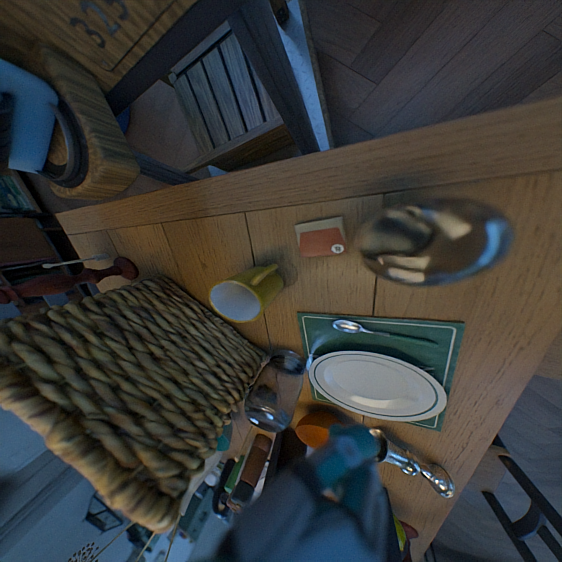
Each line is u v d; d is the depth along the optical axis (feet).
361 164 0.662
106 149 0.757
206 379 0.947
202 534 13.991
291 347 1.181
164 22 0.637
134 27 0.633
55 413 0.604
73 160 0.767
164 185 3.869
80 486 7.590
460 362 0.833
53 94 0.665
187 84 1.962
